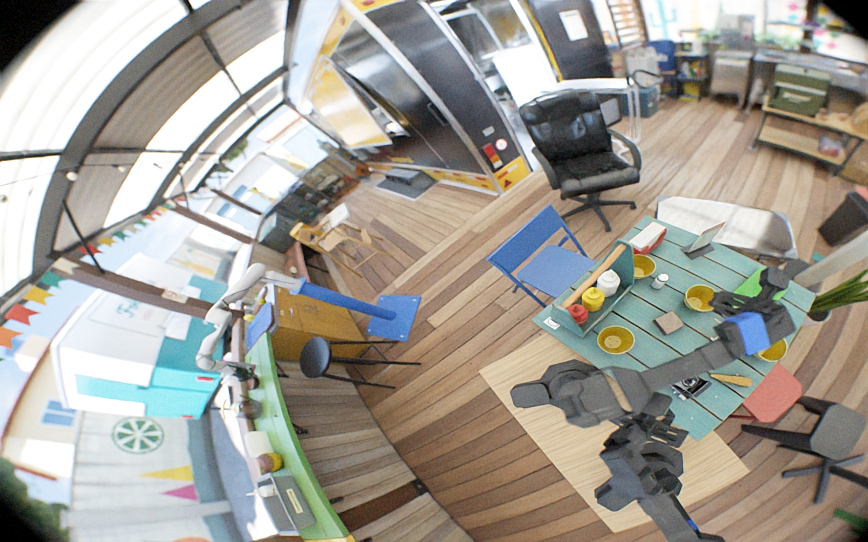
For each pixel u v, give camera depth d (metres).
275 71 1.443
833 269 0.401
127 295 0.887
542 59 1.182
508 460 1.060
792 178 0.750
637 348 0.554
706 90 1.326
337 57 1.009
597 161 1.221
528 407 0.657
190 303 1.265
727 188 1.086
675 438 0.235
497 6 0.911
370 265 2.651
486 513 0.882
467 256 2.012
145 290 0.982
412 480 1.147
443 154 2.067
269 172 6.645
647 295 0.605
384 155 3.208
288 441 0.728
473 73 1.115
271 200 4.565
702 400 0.388
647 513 0.143
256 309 1.594
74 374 0.869
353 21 0.565
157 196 1.721
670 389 0.451
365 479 0.986
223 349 2.915
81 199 0.596
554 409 0.624
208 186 3.123
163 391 1.819
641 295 0.615
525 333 1.452
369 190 4.015
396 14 0.570
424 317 1.903
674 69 1.276
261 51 0.942
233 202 3.791
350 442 1.239
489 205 2.209
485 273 1.833
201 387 2.227
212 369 0.805
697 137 1.351
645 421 0.267
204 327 2.838
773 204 0.843
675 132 1.505
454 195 2.580
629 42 1.148
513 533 0.730
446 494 1.057
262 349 1.186
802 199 0.693
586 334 0.636
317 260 3.508
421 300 2.010
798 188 0.716
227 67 0.865
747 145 1.030
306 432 1.096
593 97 0.874
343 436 1.253
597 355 0.603
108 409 1.256
